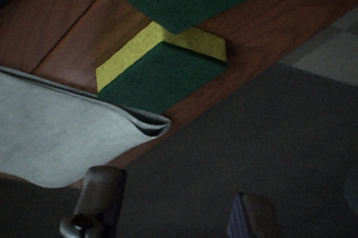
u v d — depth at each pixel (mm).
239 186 3092
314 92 2258
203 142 2566
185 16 377
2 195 2895
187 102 531
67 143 569
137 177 2851
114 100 464
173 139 2511
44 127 539
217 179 2974
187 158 2704
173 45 410
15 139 555
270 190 3192
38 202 3026
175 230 3681
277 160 2826
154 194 3080
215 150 2654
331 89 2250
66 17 408
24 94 481
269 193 3233
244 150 2684
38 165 597
